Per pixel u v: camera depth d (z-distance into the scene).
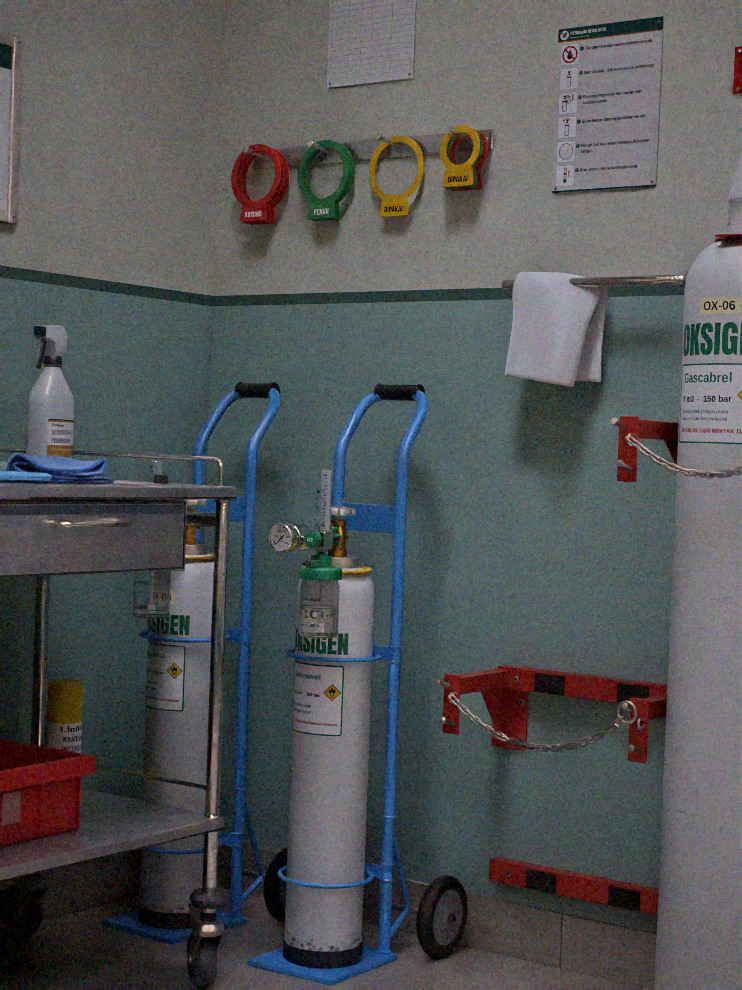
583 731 3.108
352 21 3.408
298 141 3.494
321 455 3.459
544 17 3.156
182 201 3.537
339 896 3.044
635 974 3.040
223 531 2.883
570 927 3.116
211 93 3.593
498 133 3.214
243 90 3.580
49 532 2.559
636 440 2.712
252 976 3.013
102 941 3.189
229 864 3.593
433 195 3.300
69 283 3.291
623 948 3.053
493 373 3.220
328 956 3.041
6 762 2.870
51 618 3.295
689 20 2.986
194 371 3.591
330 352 3.446
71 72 3.270
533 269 3.170
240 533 3.584
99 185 3.344
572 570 3.122
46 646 3.148
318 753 3.034
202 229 3.590
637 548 3.045
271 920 3.373
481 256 3.236
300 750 3.054
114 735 3.449
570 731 3.124
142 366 3.464
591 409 3.099
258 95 3.556
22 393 3.208
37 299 3.227
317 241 3.465
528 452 3.176
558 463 3.139
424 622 3.312
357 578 3.043
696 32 2.978
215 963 2.905
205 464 3.633
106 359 3.381
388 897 3.139
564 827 3.131
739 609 2.658
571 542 3.123
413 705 3.327
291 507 3.505
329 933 3.041
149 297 3.471
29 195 3.199
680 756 2.718
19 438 3.207
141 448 3.473
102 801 2.997
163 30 3.468
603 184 3.080
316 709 3.033
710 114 2.962
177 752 3.244
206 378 3.622
